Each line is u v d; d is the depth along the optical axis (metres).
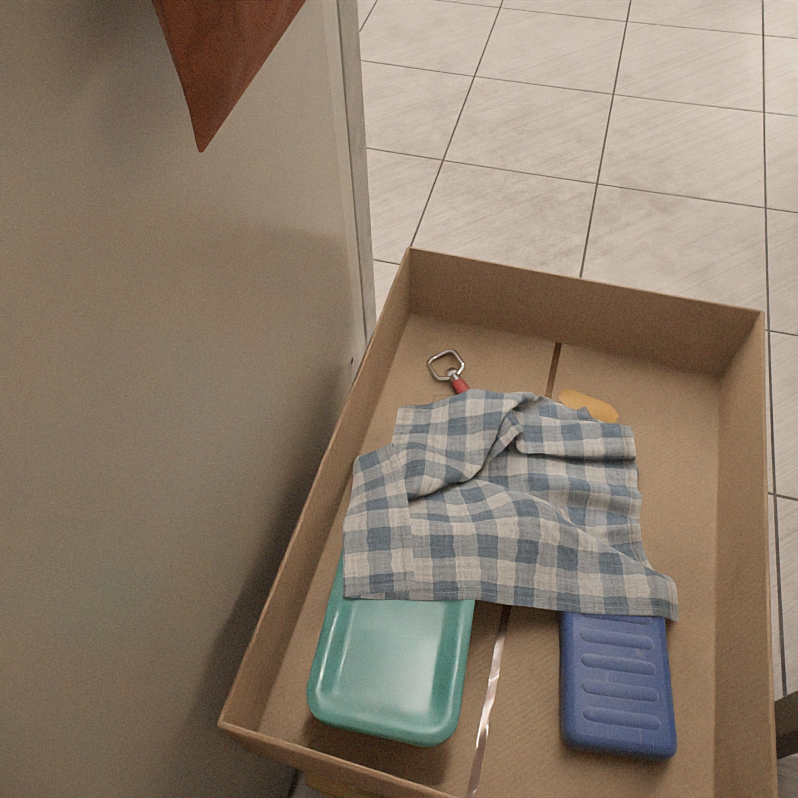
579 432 0.767
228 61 0.289
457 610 0.595
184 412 0.421
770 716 0.517
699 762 0.599
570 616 0.636
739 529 0.656
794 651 1.150
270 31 0.316
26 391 0.283
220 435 0.481
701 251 1.680
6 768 0.327
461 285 0.830
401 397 0.819
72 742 0.379
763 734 0.519
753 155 1.882
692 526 0.721
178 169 0.358
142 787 0.483
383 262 1.676
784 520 1.281
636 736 0.579
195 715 0.552
